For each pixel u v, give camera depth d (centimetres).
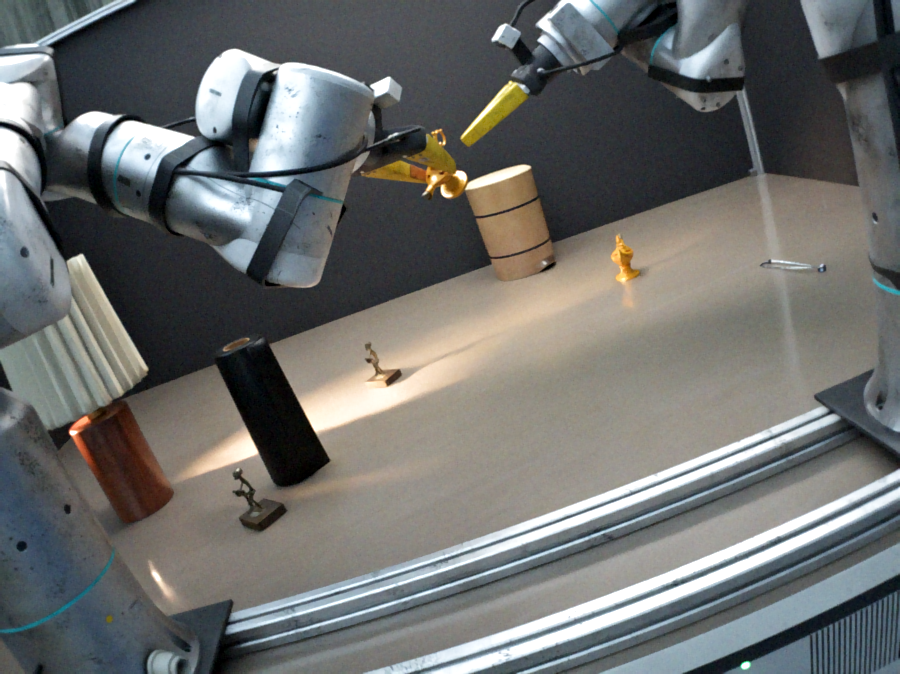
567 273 136.3
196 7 141.4
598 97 156.1
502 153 158.3
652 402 75.3
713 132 160.8
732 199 148.4
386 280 165.1
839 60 40.5
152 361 165.7
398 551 64.7
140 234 156.0
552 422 79.2
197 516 86.7
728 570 43.2
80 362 81.6
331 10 144.8
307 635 55.8
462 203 161.1
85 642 43.2
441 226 162.3
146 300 160.9
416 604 55.6
